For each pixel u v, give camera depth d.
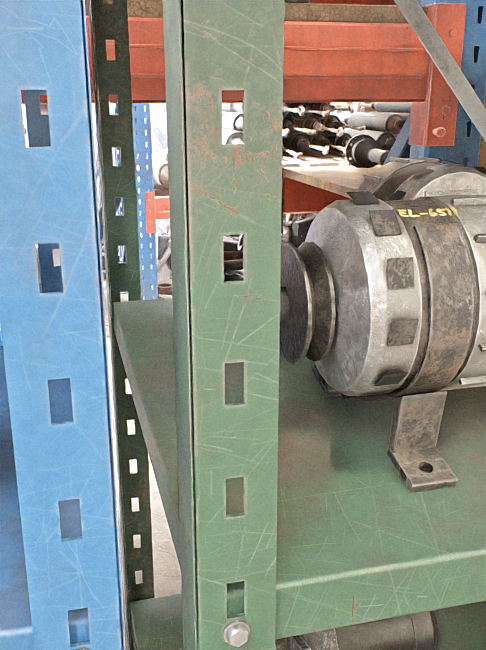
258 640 0.319
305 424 0.476
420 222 0.377
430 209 0.386
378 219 0.368
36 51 0.228
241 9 0.240
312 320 0.372
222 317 0.270
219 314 0.270
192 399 0.277
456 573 0.343
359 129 3.395
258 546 0.305
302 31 0.934
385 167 0.648
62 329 0.257
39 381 0.260
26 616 0.301
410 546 0.347
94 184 0.245
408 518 0.370
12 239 0.243
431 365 0.376
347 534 0.356
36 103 0.692
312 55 0.946
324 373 0.424
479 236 0.372
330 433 0.463
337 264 0.381
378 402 0.510
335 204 0.398
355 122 4.196
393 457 0.409
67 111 0.236
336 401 0.512
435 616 0.775
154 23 0.887
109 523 0.284
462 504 0.382
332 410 0.497
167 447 0.445
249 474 0.293
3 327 0.251
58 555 0.283
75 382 0.264
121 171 0.730
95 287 0.255
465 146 1.036
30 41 0.227
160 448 0.444
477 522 0.366
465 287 0.364
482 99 1.022
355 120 4.197
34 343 0.256
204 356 0.273
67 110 0.236
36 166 0.238
